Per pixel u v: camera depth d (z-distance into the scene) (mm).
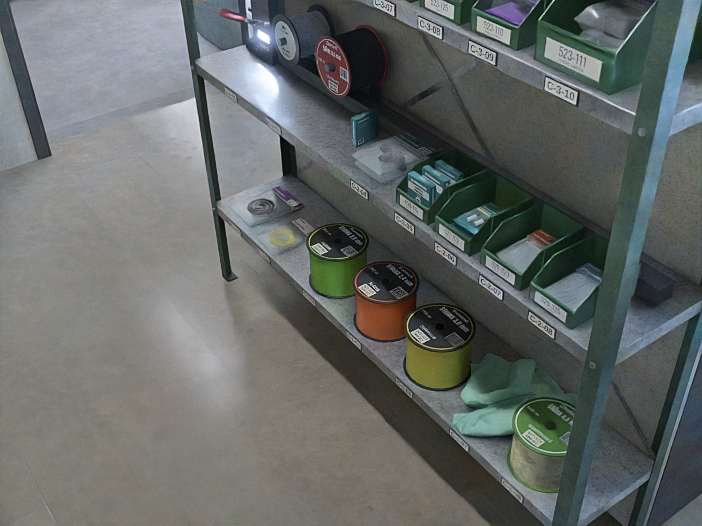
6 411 2382
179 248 2972
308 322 2648
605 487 1769
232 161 3432
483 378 1997
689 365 1616
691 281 1545
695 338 1565
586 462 1554
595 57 1180
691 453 1898
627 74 1185
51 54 4310
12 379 2481
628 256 1249
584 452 1525
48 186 3315
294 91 2191
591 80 1200
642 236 1244
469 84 1870
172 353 2552
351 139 1987
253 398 2399
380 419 2326
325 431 2296
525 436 1728
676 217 1530
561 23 1275
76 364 2525
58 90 3982
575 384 1962
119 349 2572
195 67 2343
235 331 2623
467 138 1949
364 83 2032
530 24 1299
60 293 2791
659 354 1698
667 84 1079
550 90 1251
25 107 3334
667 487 1918
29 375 2493
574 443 1533
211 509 2106
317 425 2314
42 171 3406
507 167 1869
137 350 2566
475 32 1370
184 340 2596
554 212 1612
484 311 2161
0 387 2457
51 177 3368
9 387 2456
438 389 1997
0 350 2581
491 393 1929
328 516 2082
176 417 2349
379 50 2008
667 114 1115
